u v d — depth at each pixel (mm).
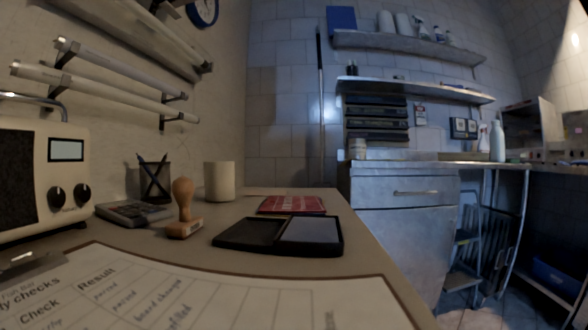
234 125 1148
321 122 1219
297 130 1287
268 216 361
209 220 324
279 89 1291
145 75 373
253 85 1312
